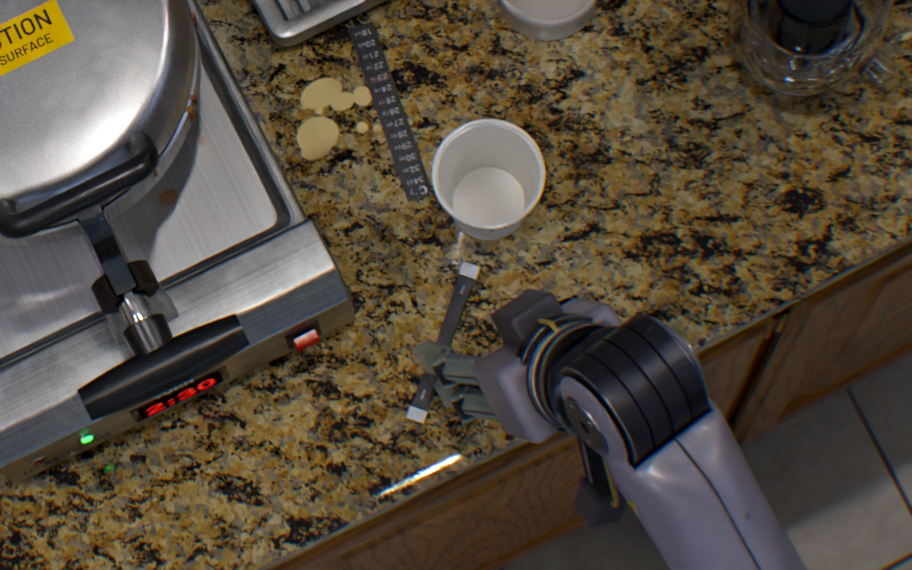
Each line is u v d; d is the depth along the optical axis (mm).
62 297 1693
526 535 2261
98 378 1524
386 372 1682
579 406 1378
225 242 1688
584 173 1705
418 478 1656
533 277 1687
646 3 1736
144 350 1521
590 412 1372
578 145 1711
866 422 2508
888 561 2459
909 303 2088
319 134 1741
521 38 1742
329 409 1680
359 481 1662
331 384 1686
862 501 2483
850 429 2509
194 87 1588
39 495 1692
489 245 1699
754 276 1663
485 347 1677
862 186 1671
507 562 2365
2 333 1691
